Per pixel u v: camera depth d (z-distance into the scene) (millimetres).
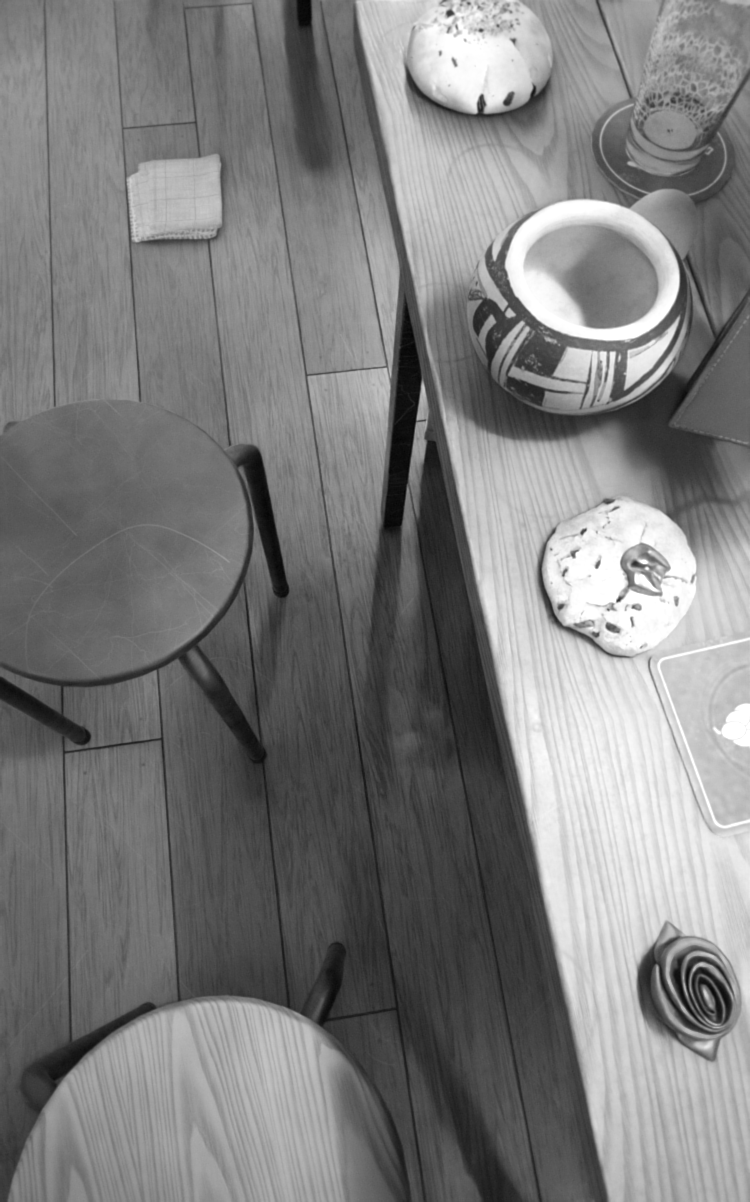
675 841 392
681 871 387
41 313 1381
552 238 462
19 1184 590
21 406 1320
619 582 410
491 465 457
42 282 1402
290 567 1241
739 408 437
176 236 1434
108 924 1067
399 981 1055
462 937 1074
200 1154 600
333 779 1137
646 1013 366
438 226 512
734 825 393
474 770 1147
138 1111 608
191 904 1078
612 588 409
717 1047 361
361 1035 1032
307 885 1090
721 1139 351
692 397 438
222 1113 609
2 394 1326
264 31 1618
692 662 420
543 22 575
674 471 458
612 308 475
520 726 408
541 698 413
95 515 767
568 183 527
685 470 459
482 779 1143
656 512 432
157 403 1329
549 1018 1045
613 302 474
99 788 1124
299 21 1617
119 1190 591
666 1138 350
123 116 1533
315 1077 619
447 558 1253
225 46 1601
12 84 1551
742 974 373
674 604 413
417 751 1154
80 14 1619
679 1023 352
